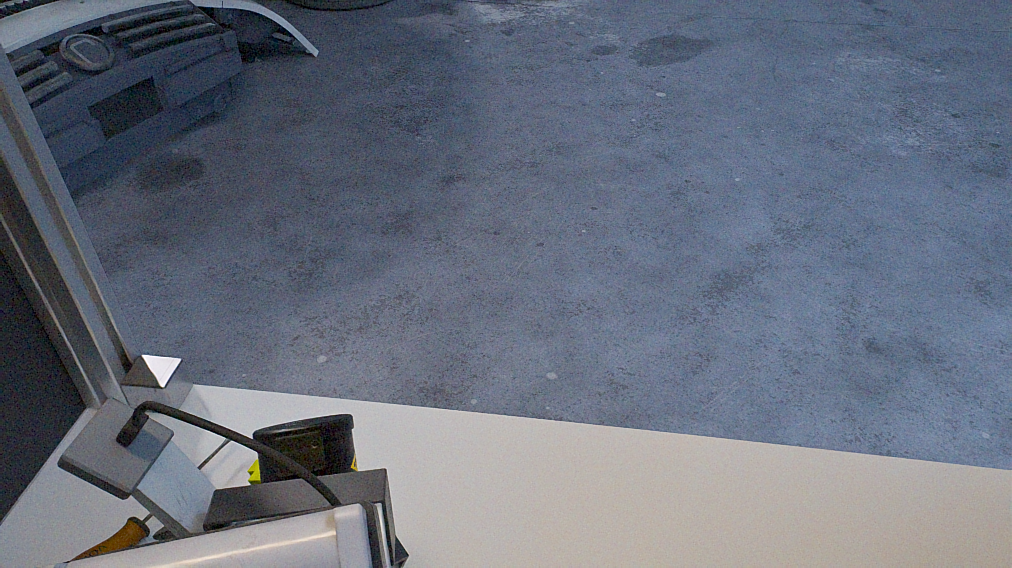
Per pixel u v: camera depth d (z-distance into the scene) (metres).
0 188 0.509
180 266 1.909
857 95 2.757
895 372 1.664
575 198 2.191
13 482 0.571
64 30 2.067
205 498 0.394
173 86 2.225
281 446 0.392
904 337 1.752
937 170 2.346
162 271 1.892
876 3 3.520
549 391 1.599
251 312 1.778
